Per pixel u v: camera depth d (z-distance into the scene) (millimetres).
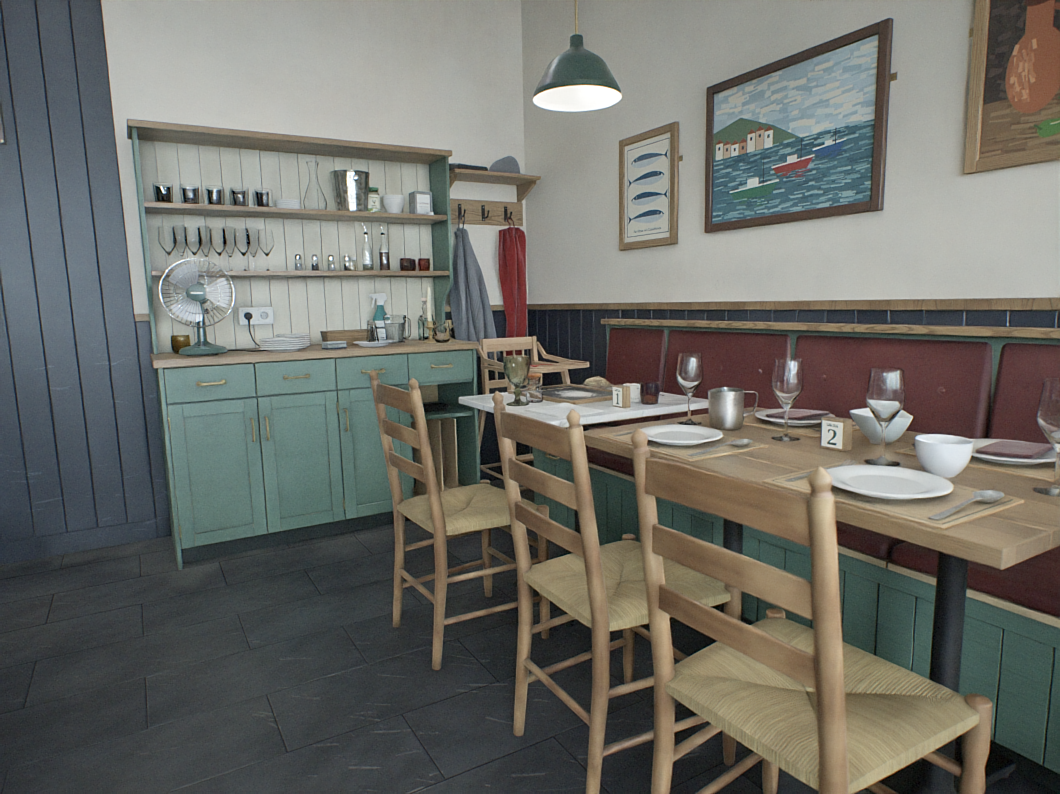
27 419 2997
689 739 1286
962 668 1625
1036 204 1833
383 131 3649
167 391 2803
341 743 1734
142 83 3079
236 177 3277
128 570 2911
